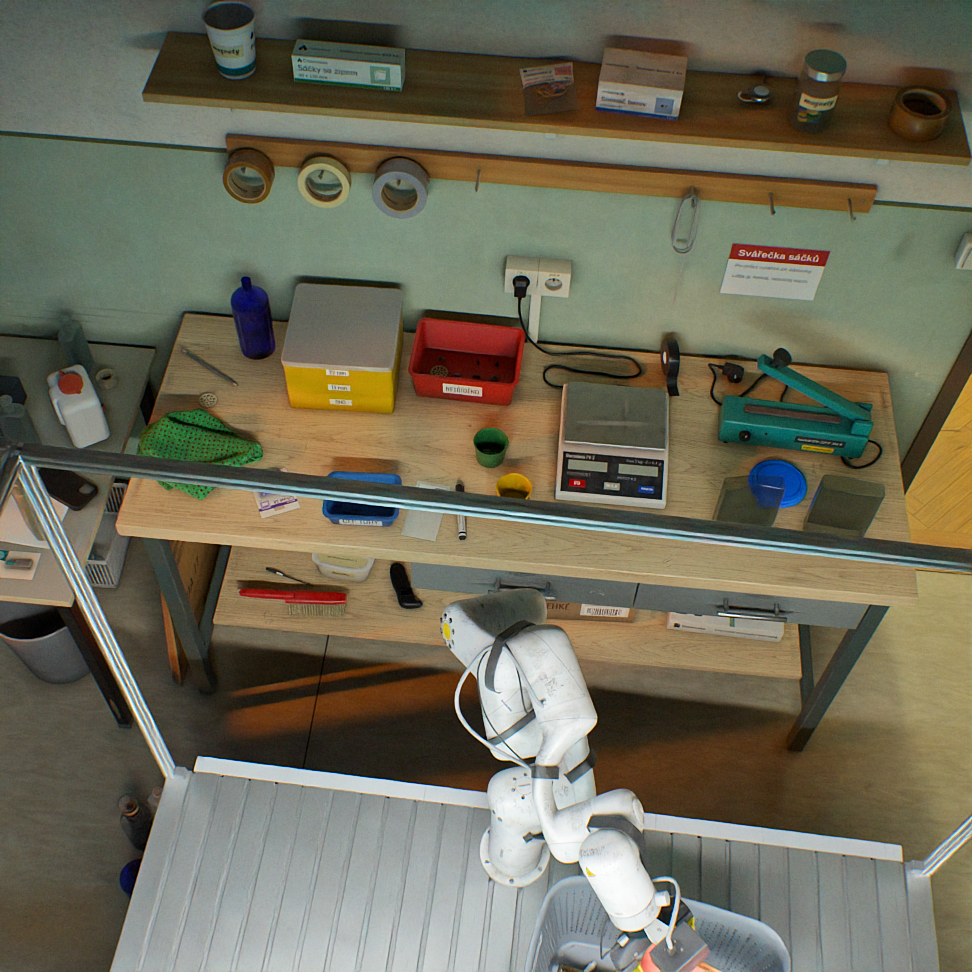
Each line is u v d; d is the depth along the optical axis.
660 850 2.128
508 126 2.139
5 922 2.874
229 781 2.186
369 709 3.221
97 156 2.540
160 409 2.707
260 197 2.479
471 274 2.716
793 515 2.572
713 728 3.209
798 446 2.652
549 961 1.964
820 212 2.478
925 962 2.025
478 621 1.786
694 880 2.098
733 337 2.801
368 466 2.625
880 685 3.295
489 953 2.018
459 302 2.793
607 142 2.386
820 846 2.142
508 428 2.696
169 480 1.390
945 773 3.148
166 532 2.526
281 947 2.017
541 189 2.498
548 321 2.817
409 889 2.078
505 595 1.833
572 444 2.594
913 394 2.901
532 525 2.543
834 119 2.155
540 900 2.072
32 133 2.506
